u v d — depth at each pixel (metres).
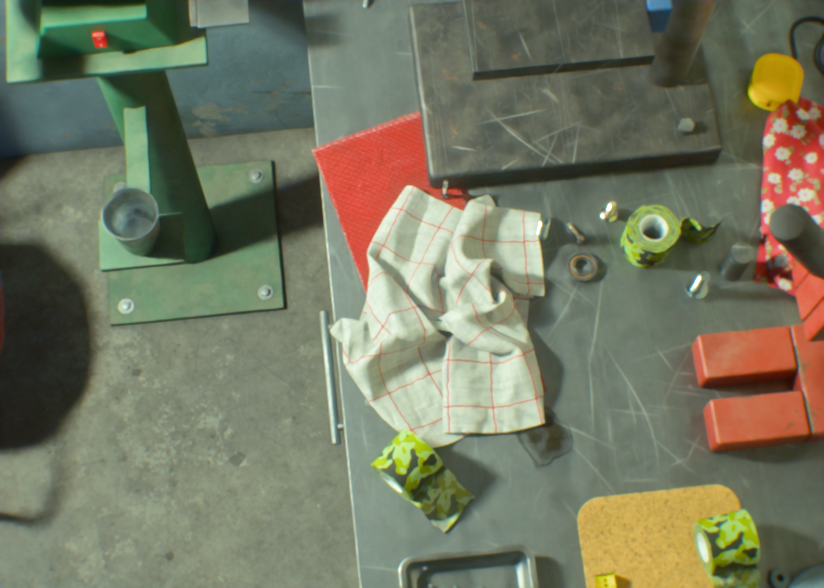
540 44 1.395
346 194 1.595
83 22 1.633
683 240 1.578
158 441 2.382
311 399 2.406
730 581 1.428
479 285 1.523
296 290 2.470
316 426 2.390
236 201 2.513
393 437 1.504
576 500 1.481
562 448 1.500
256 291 2.457
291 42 2.276
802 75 1.617
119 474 2.363
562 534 1.470
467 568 1.455
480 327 1.514
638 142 1.579
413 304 1.519
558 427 1.507
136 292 2.457
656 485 1.486
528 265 1.565
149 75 1.851
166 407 2.401
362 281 1.561
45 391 2.411
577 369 1.529
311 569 2.311
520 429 1.507
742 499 1.481
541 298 1.556
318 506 2.345
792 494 1.483
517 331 1.531
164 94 1.929
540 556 1.462
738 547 1.409
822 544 1.465
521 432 1.506
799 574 1.449
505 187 1.599
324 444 2.380
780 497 1.482
